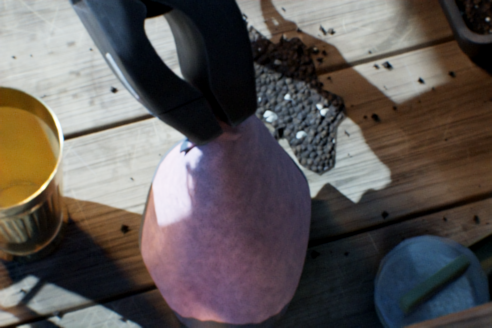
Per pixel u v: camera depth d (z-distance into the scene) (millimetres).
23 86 913
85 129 902
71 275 864
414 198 887
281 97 908
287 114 904
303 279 865
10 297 858
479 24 890
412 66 922
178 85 679
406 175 893
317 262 870
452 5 883
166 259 817
